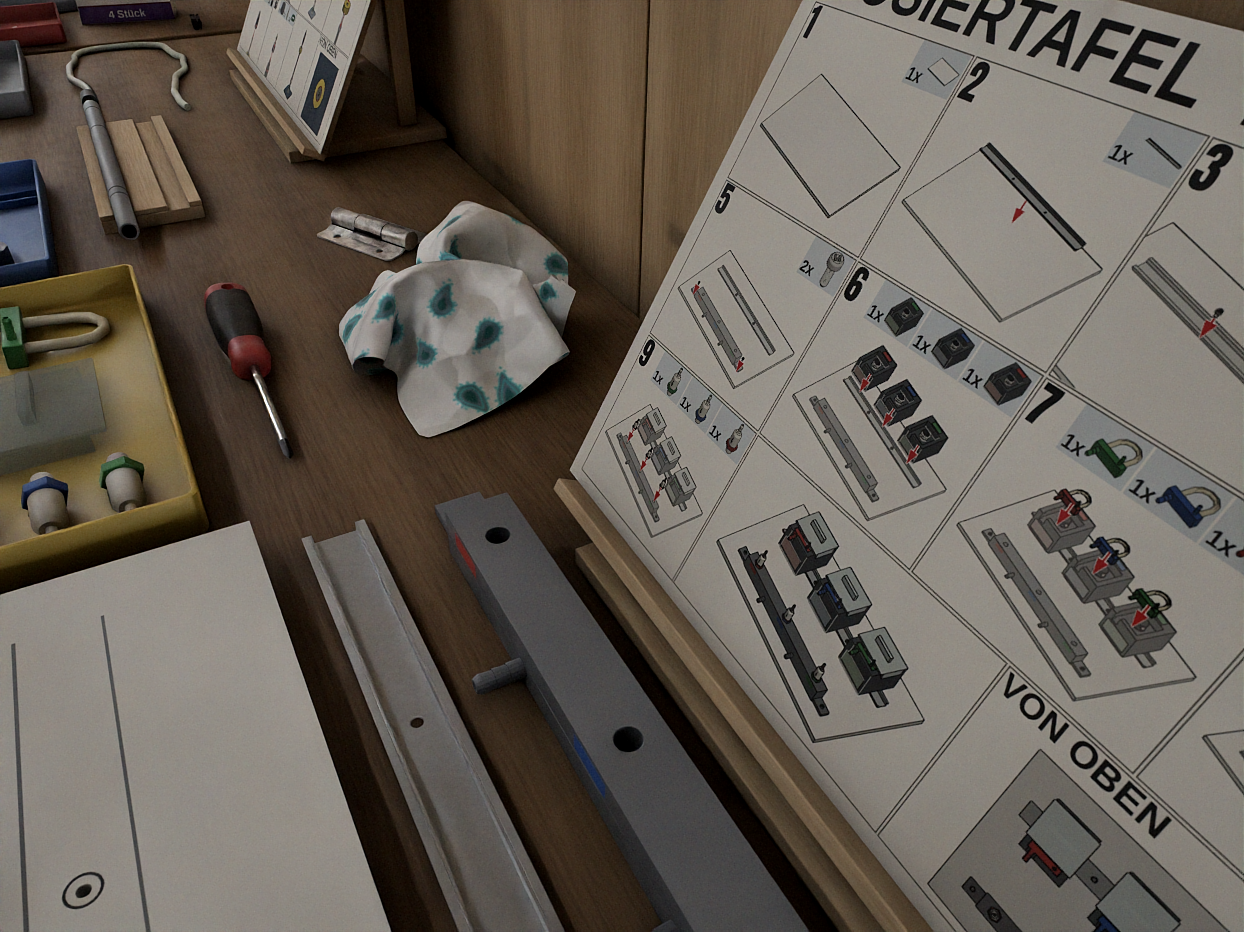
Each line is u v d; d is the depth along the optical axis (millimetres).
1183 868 278
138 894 343
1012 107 350
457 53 955
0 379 639
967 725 335
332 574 501
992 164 354
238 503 547
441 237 691
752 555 424
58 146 995
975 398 348
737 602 427
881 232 390
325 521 536
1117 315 311
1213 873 272
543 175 850
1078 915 299
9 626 443
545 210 869
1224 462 282
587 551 502
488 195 907
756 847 384
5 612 450
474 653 462
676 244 674
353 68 905
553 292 646
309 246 815
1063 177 331
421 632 472
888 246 386
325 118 926
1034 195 339
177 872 350
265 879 348
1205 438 287
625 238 742
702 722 417
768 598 414
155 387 634
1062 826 306
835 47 421
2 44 1211
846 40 417
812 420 406
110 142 944
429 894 367
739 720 401
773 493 418
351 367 664
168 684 417
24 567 484
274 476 567
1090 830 299
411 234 803
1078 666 308
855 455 387
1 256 752
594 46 698
